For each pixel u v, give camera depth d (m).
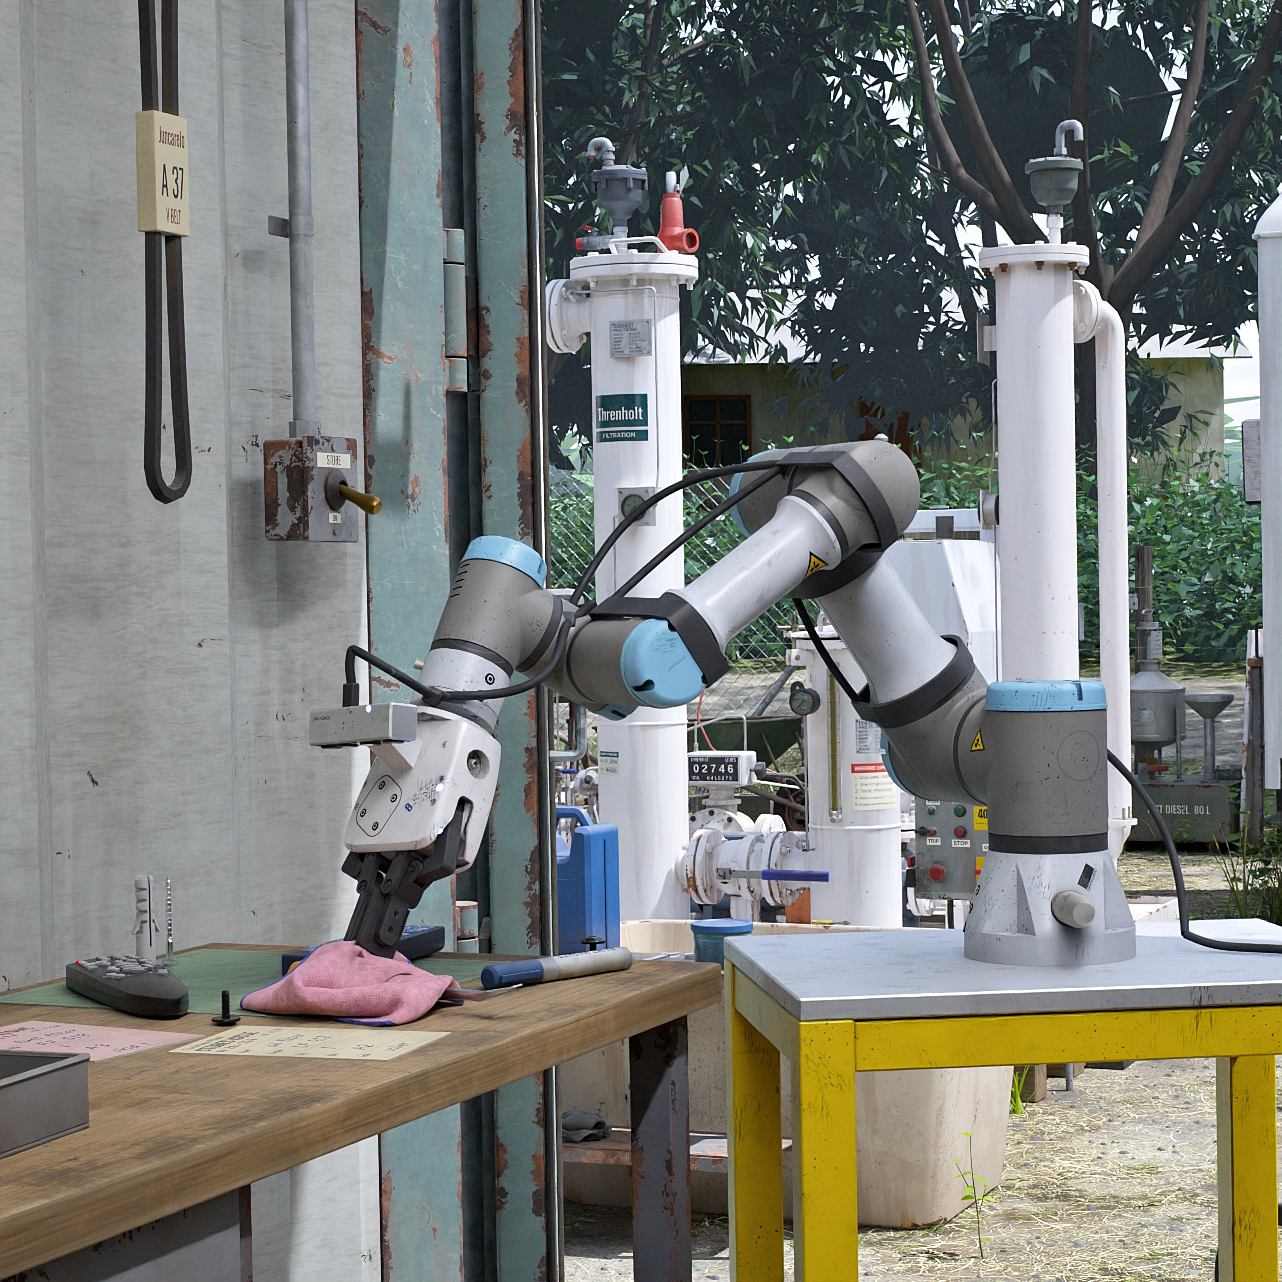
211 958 2.186
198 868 2.288
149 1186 1.411
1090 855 2.082
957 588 10.049
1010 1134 6.216
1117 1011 1.956
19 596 2.070
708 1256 5.150
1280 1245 5.152
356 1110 1.604
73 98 2.196
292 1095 1.597
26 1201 1.332
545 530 3.879
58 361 2.175
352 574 2.525
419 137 2.640
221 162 2.359
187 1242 1.468
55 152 2.174
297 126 2.394
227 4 2.404
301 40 2.394
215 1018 1.856
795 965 2.088
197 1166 1.452
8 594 2.058
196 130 2.295
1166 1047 1.959
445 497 2.682
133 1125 1.516
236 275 2.413
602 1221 5.446
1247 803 12.335
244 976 2.081
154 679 2.253
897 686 2.175
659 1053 2.079
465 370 2.717
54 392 2.170
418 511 2.632
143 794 2.248
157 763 2.255
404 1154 2.596
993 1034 1.943
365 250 2.545
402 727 1.931
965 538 11.098
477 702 2.001
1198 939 2.125
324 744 1.974
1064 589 8.413
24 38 2.100
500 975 1.985
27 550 2.080
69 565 2.186
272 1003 1.880
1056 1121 6.354
